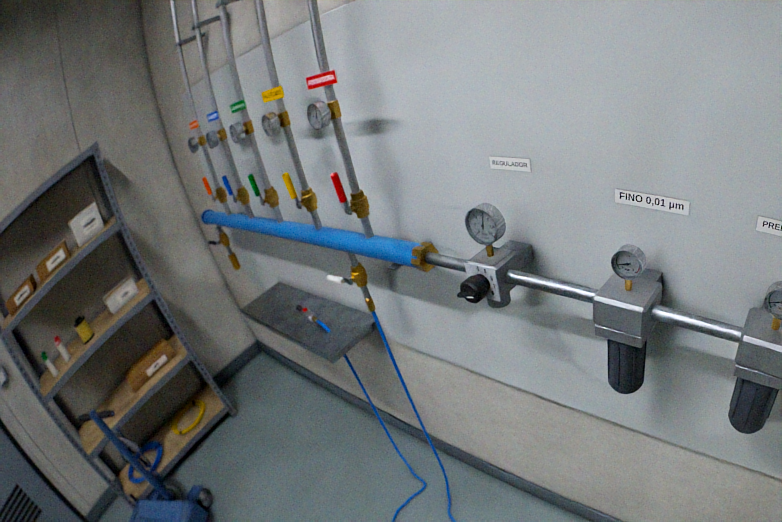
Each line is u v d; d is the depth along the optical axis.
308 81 0.741
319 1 0.736
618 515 1.621
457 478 1.897
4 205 0.653
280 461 1.956
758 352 0.666
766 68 0.518
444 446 1.950
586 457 1.449
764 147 0.597
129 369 1.652
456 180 0.912
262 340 2.525
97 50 0.843
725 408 0.985
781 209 0.648
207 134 1.005
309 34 0.786
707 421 1.040
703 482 1.247
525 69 0.677
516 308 1.095
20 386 0.973
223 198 1.300
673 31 0.539
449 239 1.044
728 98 0.573
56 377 1.096
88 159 1.114
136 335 1.741
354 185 0.910
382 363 1.742
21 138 0.617
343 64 0.815
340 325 1.435
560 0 0.568
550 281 0.833
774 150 0.593
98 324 1.386
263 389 2.354
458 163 0.879
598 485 1.537
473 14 0.635
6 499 0.837
